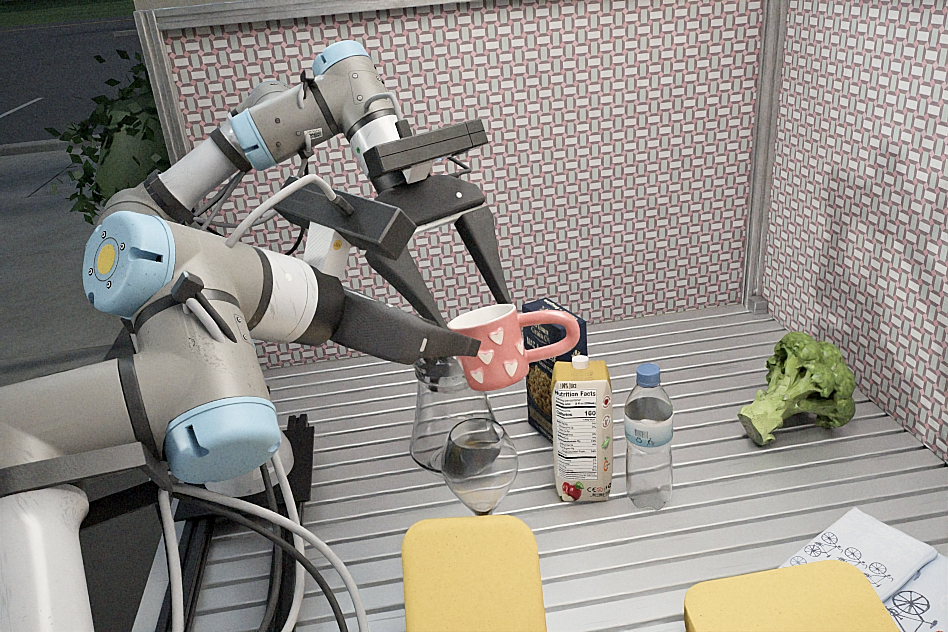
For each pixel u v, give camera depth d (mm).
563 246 1459
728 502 1042
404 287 765
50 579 360
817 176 1284
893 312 1138
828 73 1216
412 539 783
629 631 854
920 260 1065
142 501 438
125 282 438
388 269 761
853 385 1098
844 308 1259
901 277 1109
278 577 469
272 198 504
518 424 1237
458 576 772
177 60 1227
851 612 775
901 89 1057
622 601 893
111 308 447
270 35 1232
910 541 918
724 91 1379
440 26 1264
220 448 414
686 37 1329
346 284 1427
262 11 1195
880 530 940
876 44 1095
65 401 403
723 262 1523
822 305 1322
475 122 767
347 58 804
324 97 797
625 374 1351
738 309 1543
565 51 1309
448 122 1330
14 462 381
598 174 1409
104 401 407
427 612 762
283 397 1373
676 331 1479
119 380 414
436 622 759
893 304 1135
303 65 1258
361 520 1057
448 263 1439
